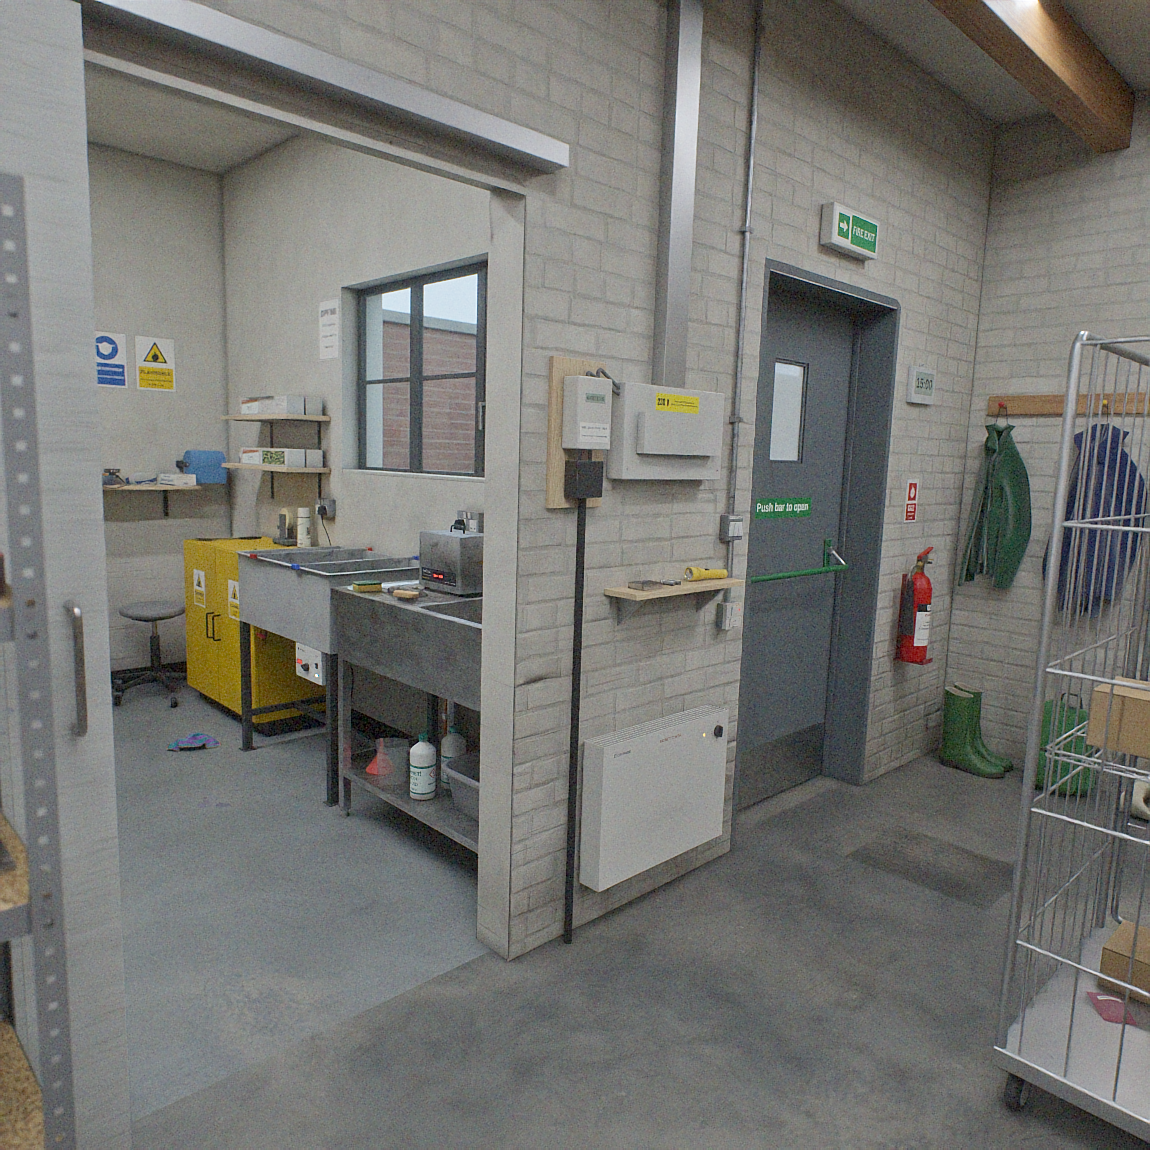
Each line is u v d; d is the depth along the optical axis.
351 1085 1.926
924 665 4.141
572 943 2.514
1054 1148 1.810
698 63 2.437
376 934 2.529
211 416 5.171
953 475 4.111
